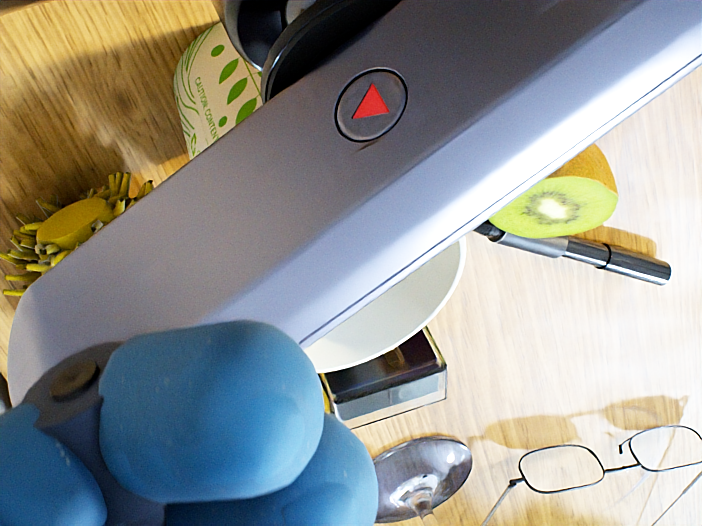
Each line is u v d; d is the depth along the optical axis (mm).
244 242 266
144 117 526
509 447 771
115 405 119
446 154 254
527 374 728
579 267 681
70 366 127
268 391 116
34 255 521
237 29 295
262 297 264
